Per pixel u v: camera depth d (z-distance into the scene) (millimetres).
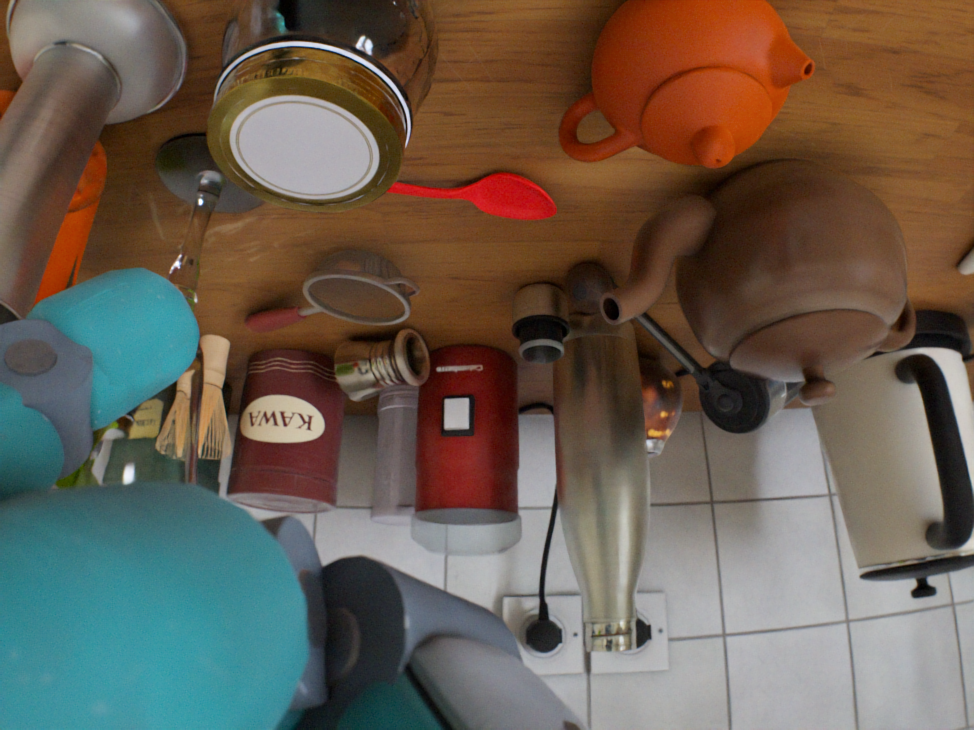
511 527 651
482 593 621
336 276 367
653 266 278
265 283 431
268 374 523
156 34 216
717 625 600
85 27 195
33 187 171
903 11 218
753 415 366
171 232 368
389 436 597
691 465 677
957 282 426
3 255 157
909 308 349
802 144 301
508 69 263
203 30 232
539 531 649
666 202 351
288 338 516
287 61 163
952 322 465
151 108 258
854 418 485
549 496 665
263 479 481
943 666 563
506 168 325
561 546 641
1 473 54
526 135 302
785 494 659
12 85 243
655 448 518
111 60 210
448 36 245
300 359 533
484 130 299
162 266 405
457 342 526
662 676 579
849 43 238
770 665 578
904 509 436
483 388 512
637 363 467
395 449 588
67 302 71
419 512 486
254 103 170
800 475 668
